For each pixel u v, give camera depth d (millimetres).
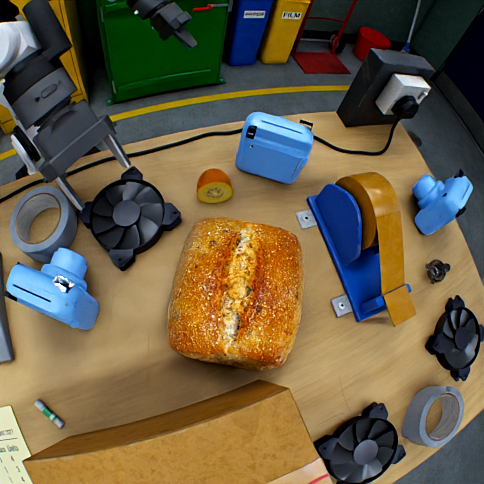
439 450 1148
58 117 311
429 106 2104
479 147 2064
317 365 428
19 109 278
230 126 559
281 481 234
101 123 360
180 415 318
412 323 473
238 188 512
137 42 1249
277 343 357
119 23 1098
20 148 698
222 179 453
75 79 1364
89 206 436
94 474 209
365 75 489
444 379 442
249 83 1805
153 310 423
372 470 356
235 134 553
